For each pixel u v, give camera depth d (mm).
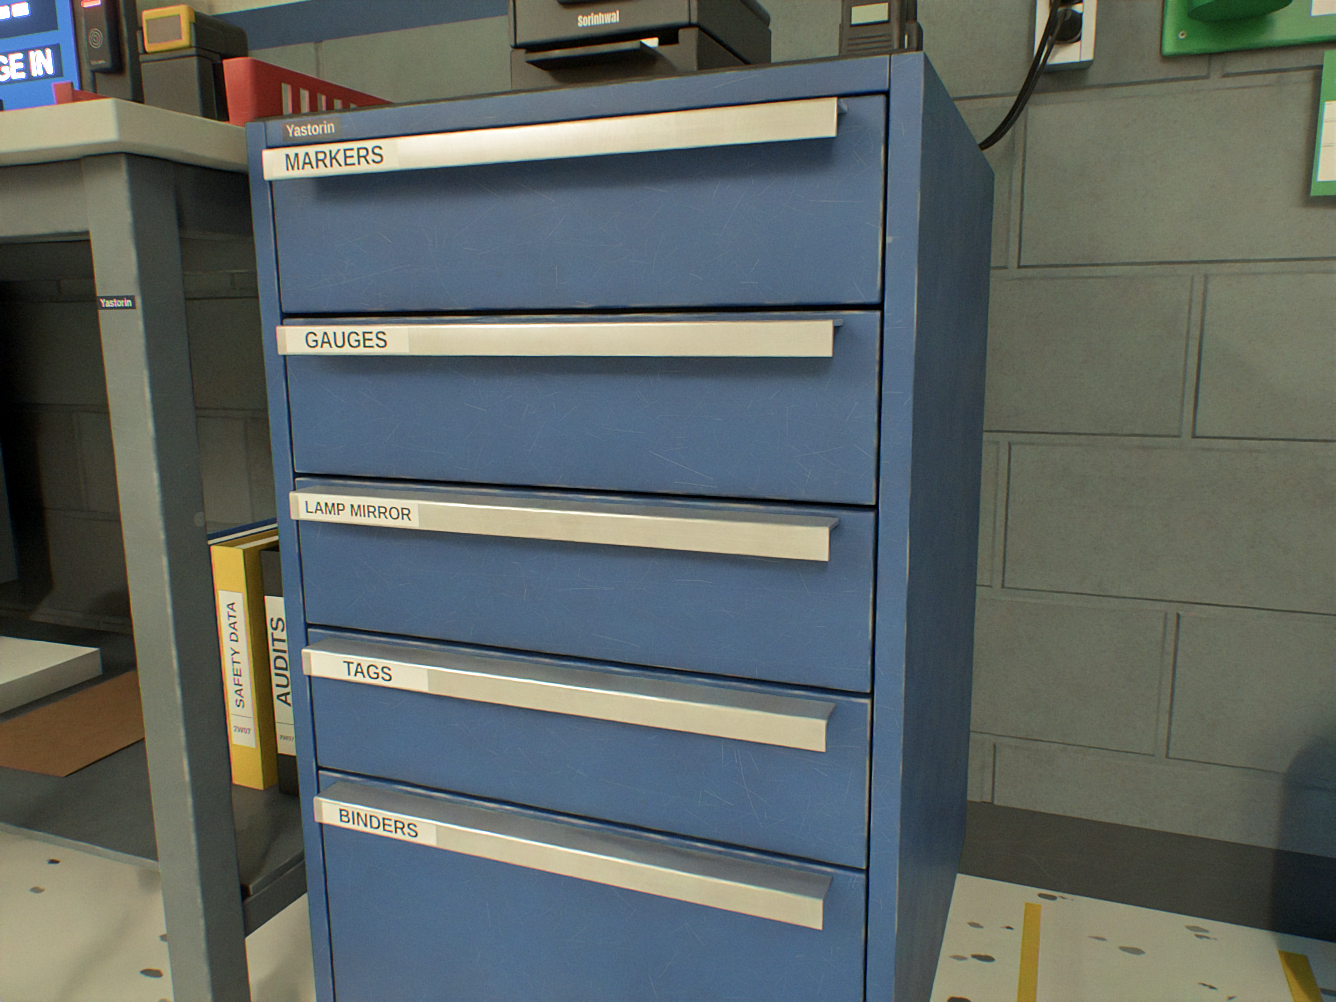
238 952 977
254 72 907
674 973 827
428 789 894
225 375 1699
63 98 988
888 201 662
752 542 701
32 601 1978
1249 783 1215
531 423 789
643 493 1376
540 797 847
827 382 697
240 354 1680
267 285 862
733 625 755
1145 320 1172
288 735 1167
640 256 732
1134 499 1209
